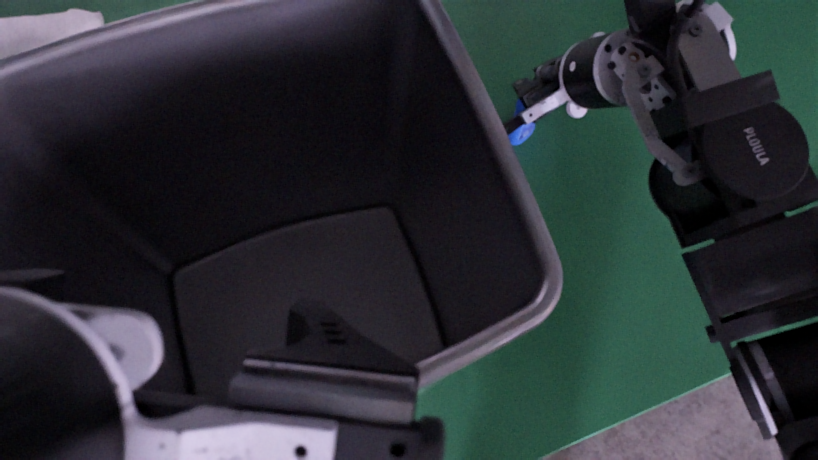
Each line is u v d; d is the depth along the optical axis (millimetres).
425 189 466
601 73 435
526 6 732
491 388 553
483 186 335
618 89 441
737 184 343
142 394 132
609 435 1323
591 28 722
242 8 333
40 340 103
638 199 635
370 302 573
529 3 734
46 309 113
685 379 563
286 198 546
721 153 347
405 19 363
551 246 285
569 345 571
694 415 1346
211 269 577
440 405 546
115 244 456
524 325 271
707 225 377
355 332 178
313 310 202
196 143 426
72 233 388
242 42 355
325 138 474
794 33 730
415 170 476
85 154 384
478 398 549
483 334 269
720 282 356
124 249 471
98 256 419
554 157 651
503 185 305
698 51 365
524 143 656
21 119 336
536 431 540
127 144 395
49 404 95
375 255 590
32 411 90
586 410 548
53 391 97
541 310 273
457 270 444
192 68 360
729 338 368
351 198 581
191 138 419
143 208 465
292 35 362
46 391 95
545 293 277
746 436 1332
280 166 493
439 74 350
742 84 351
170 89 369
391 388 139
